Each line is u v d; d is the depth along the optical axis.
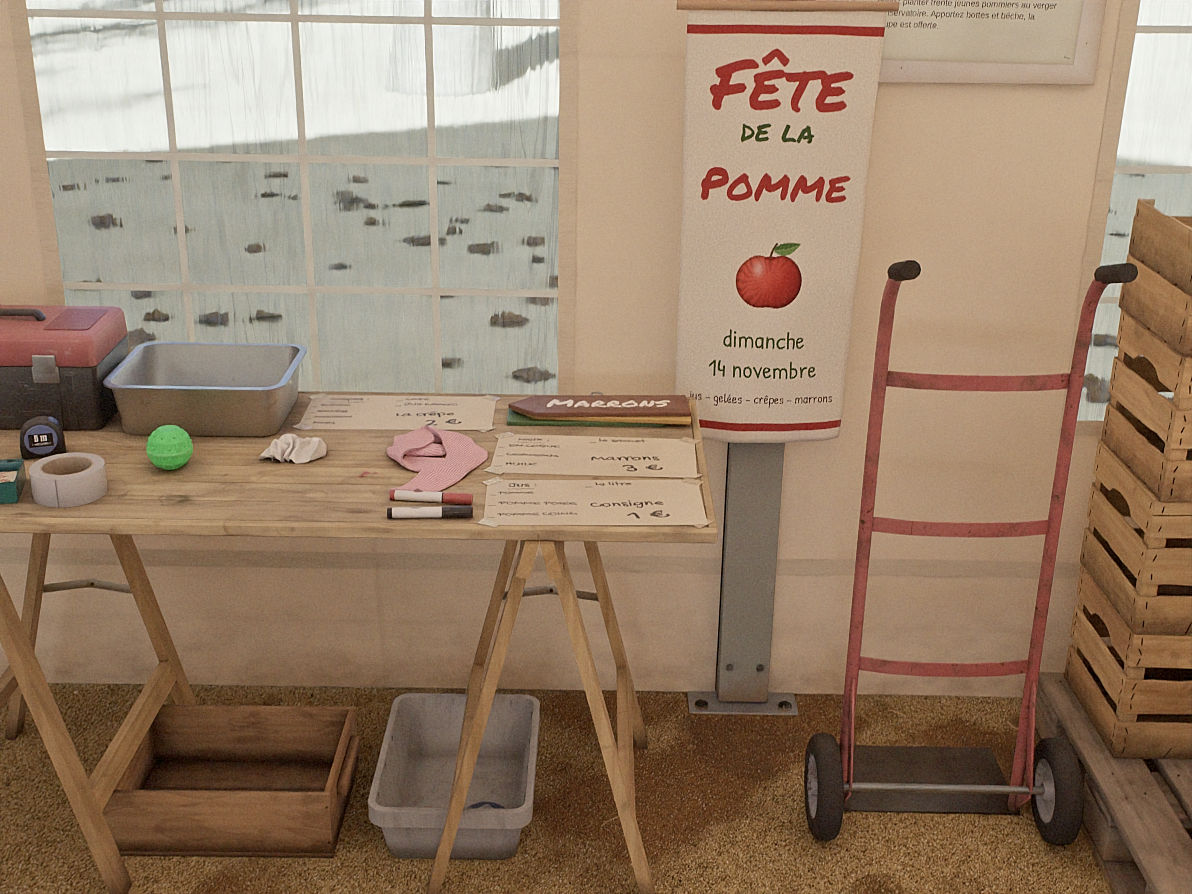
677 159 2.806
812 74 2.657
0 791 2.874
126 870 2.608
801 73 2.656
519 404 2.703
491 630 2.933
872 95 2.674
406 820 2.621
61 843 2.725
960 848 2.746
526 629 3.188
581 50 2.728
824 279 2.804
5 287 2.909
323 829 2.666
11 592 3.163
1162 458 2.571
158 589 3.157
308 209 2.842
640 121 2.779
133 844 2.680
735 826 2.797
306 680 3.239
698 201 2.751
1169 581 2.641
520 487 2.408
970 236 2.861
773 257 2.781
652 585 3.149
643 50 2.731
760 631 3.125
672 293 2.905
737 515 3.024
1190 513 2.591
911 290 2.904
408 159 2.804
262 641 3.203
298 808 2.649
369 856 2.698
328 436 2.612
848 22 2.625
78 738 3.048
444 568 3.131
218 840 2.676
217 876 2.641
